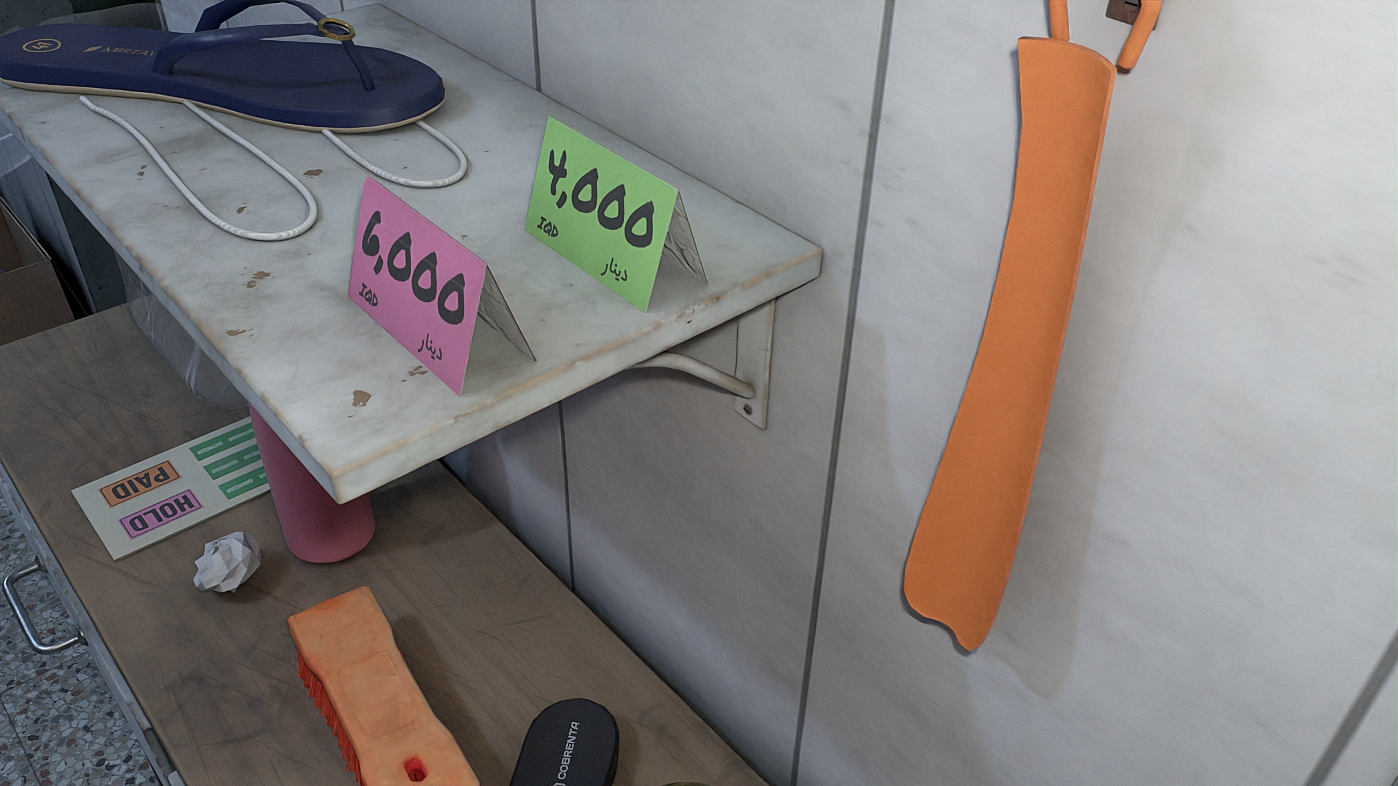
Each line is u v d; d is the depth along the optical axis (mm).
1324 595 394
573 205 503
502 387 436
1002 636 534
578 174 498
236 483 973
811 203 517
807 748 722
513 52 664
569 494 850
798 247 522
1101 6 372
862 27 453
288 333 462
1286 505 392
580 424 789
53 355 1119
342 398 429
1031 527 491
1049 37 391
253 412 822
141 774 1613
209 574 852
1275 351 373
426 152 593
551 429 829
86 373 1097
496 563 909
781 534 647
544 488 882
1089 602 482
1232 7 340
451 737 729
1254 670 430
